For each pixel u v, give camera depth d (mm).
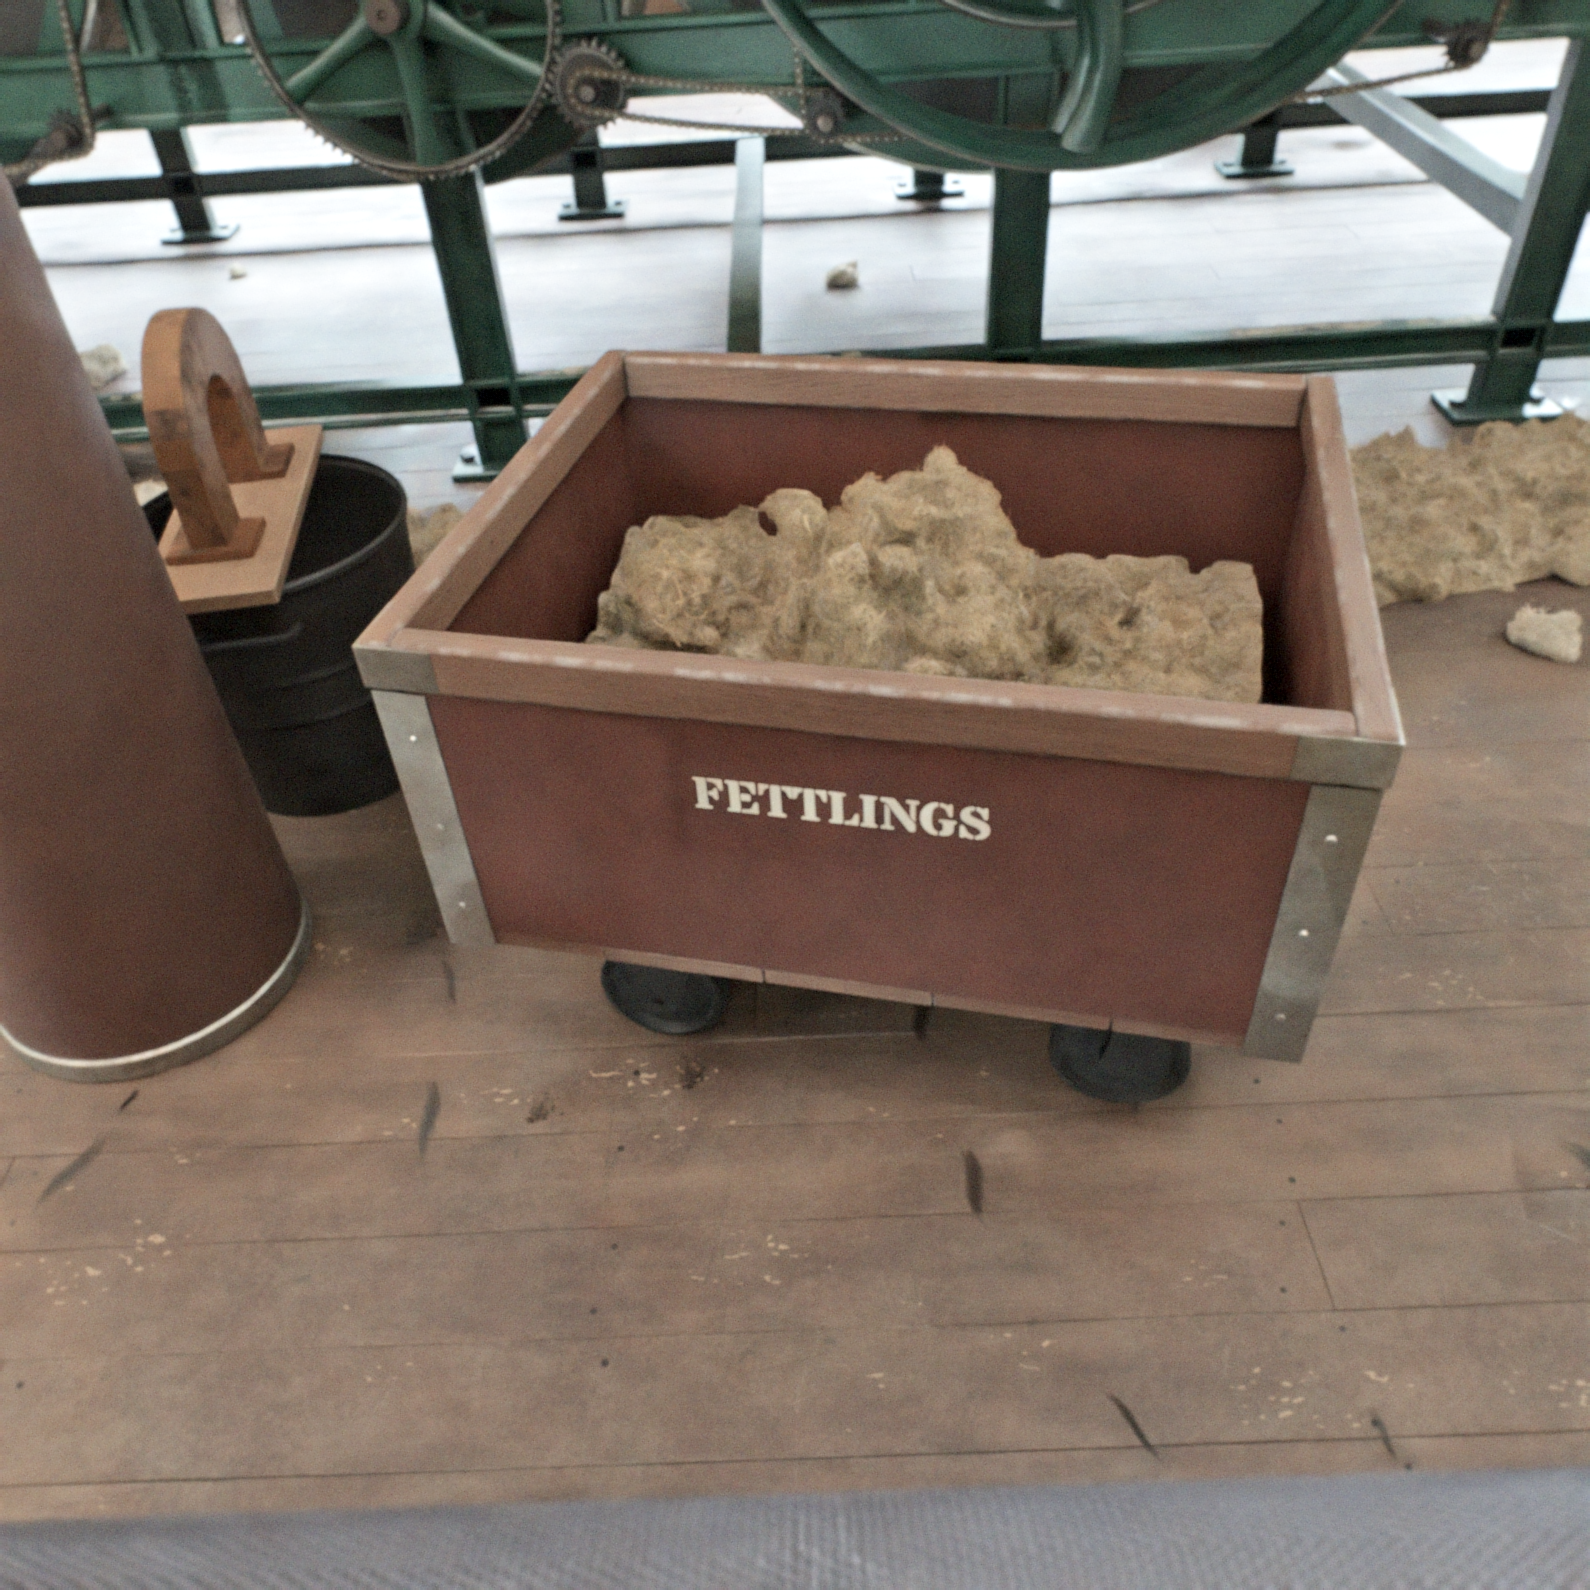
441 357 2717
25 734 1060
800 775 954
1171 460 1305
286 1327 1095
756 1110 1235
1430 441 2189
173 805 1186
